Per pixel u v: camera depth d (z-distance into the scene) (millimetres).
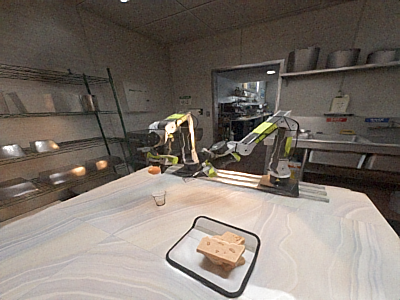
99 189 885
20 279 419
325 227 572
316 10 1775
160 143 614
